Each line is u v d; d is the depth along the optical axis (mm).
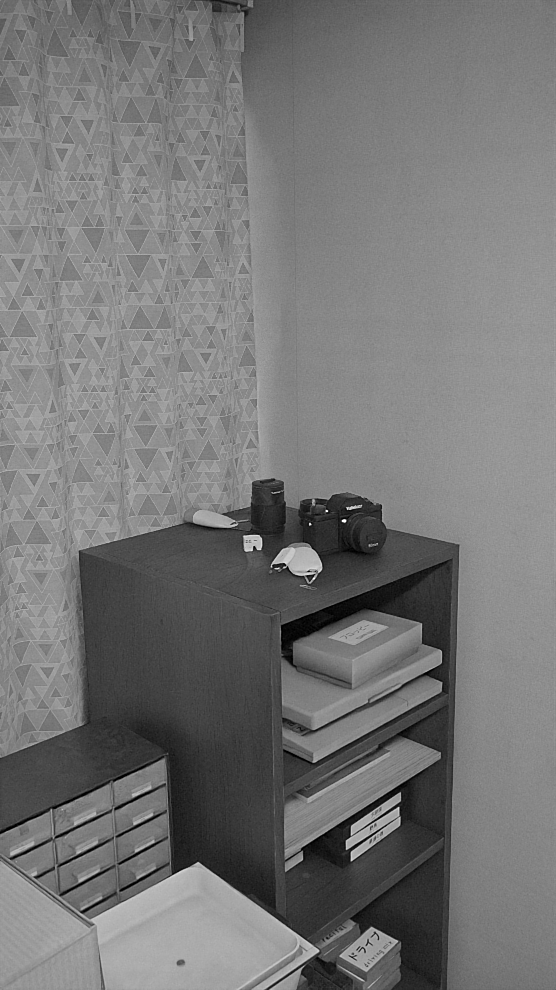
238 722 1369
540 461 1493
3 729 1570
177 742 1490
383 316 1663
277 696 1313
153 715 1525
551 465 1481
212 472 1827
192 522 1743
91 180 1526
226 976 1235
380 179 1616
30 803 1314
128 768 1404
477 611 1632
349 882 1589
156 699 1511
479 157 1474
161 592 1448
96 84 1494
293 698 1444
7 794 1339
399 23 1534
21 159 1432
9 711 1583
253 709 1339
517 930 1695
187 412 1796
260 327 1888
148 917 1351
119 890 1482
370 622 1610
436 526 1663
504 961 1729
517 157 1429
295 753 1432
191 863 1523
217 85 1668
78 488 1645
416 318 1614
